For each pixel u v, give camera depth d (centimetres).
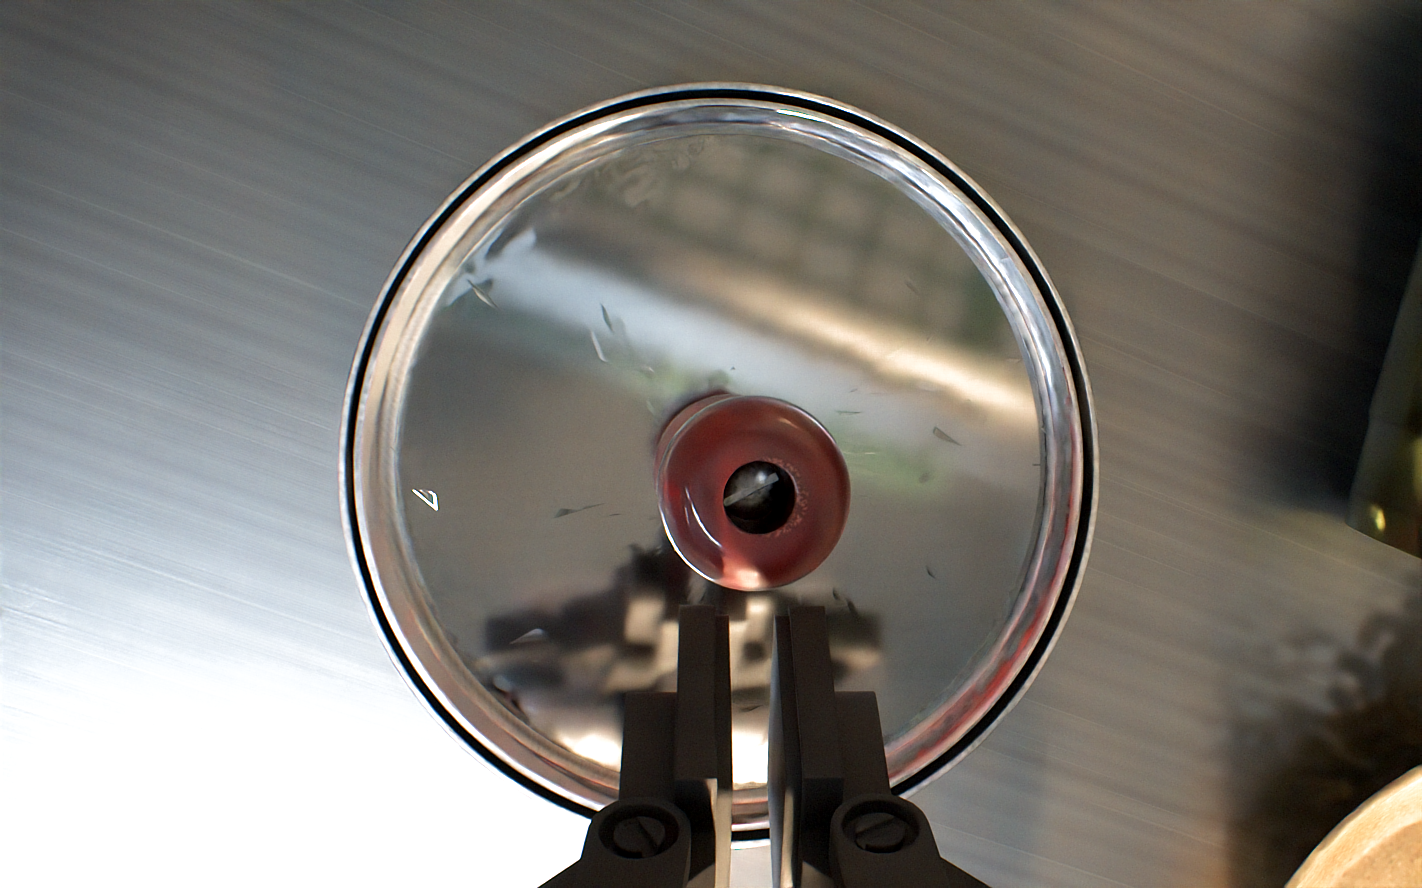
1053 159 32.3
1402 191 33.8
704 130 30.3
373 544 28.5
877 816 19.3
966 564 32.0
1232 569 33.7
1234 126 33.0
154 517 29.3
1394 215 33.8
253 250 29.4
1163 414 33.1
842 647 31.6
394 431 29.6
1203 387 33.2
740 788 31.4
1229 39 32.8
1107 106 32.4
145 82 28.8
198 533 29.5
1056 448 32.0
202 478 29.5
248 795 30.0
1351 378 33.9
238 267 29.3
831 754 19.8
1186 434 33.2
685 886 18.4
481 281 29.7
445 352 29.7
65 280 28.8
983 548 32.1
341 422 28.0
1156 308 32.9
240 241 29.3
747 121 30.3
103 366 29.0
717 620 22.3
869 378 31.3
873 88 31.4
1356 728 34.5
